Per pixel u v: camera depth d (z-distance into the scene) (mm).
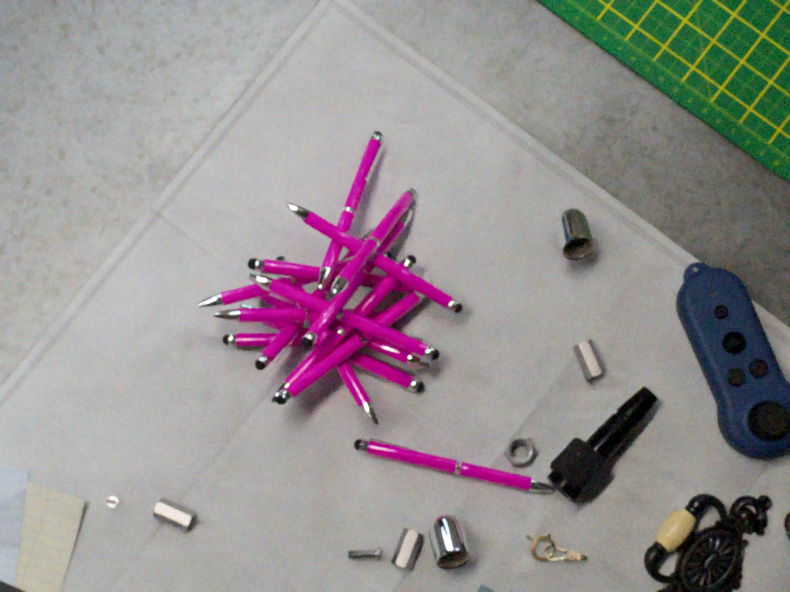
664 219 1035
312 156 1046
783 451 986
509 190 1039
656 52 1053
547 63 1056
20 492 1007
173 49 1063
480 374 1017
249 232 1037
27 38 1067
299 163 1045
